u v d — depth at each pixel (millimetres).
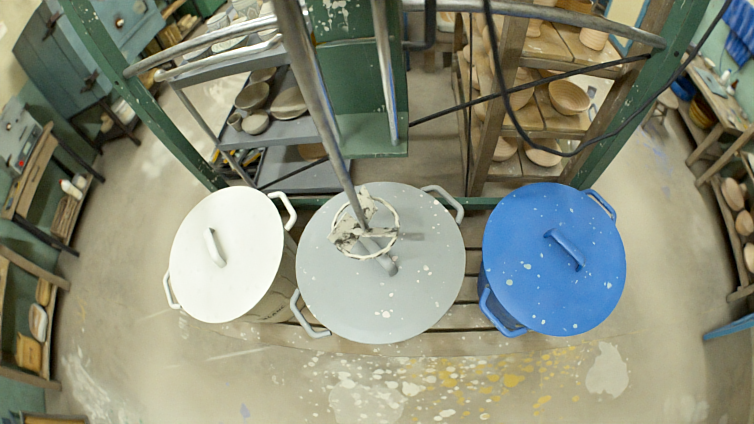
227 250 678
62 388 854
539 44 649
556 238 610
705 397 776
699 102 1373
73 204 1362
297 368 1084
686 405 794
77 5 233
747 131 824
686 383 852
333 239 486
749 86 913
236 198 754
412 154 1538
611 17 1848
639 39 387
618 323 1067
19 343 632
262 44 580
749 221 944
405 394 1025
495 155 1085
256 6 771
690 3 266
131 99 510
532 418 933
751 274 881
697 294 1052
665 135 1550
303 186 1306
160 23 1609
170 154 1709
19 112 668
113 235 1433
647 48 492
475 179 1073
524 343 873
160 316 1183
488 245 658
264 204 741
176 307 627
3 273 557
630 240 1240
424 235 673
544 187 717
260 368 1082
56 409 739
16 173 753
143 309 1198
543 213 679
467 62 1466
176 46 435
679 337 974
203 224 720
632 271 1168
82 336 1083
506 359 1061
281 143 995
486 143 890
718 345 889
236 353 1110
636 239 1239
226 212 733
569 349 1044
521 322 575
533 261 626
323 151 1336
